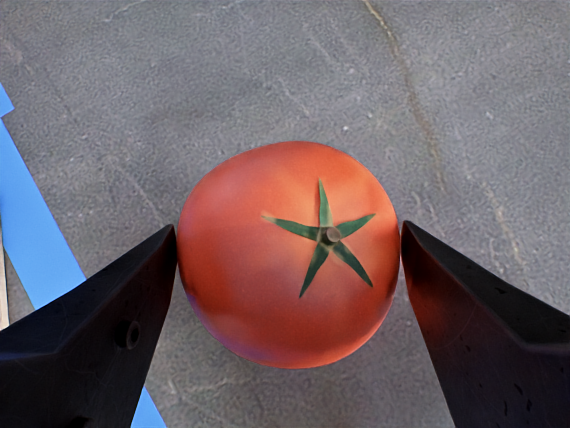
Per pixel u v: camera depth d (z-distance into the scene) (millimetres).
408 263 120
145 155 171
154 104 175
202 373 153
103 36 183
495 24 175
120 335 91
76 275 162
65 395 75
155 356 155
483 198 161
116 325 91
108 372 89
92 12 186
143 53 180
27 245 165
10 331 78
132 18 184
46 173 171
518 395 75
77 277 162
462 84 170
